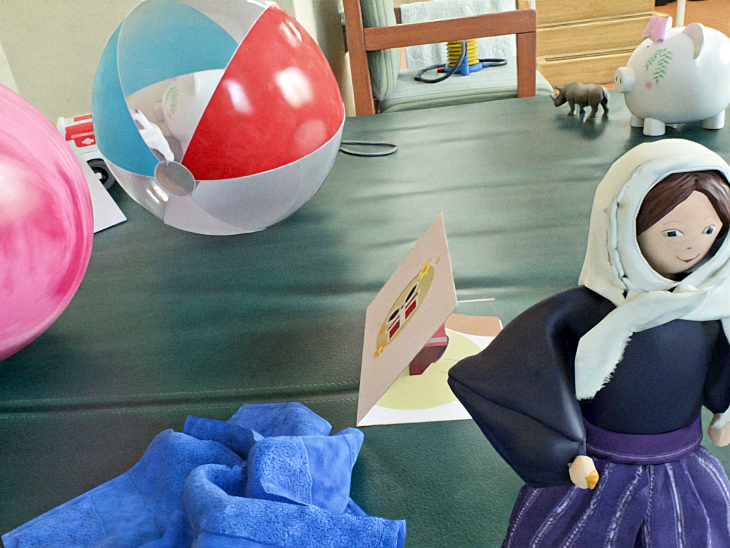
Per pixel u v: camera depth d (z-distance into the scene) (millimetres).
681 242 204
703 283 209
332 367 560
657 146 209
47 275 557
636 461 245
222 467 398
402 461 445
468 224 814
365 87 1722
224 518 345
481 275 681
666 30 983
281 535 341
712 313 208
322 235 833
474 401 241
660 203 200
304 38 793
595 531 254
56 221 555
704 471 248
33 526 426
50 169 557
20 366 622
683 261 208
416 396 507
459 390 246
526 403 227
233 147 730
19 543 414
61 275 576
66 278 586
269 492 367
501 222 809
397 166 1061
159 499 432
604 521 251
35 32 1488
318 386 537
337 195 965
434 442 458
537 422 225
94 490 450
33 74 1533
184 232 908
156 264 814
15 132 536
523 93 1703
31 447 508
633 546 245
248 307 680
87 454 493
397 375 463
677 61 974
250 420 496
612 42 3859
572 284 647
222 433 451
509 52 2215
